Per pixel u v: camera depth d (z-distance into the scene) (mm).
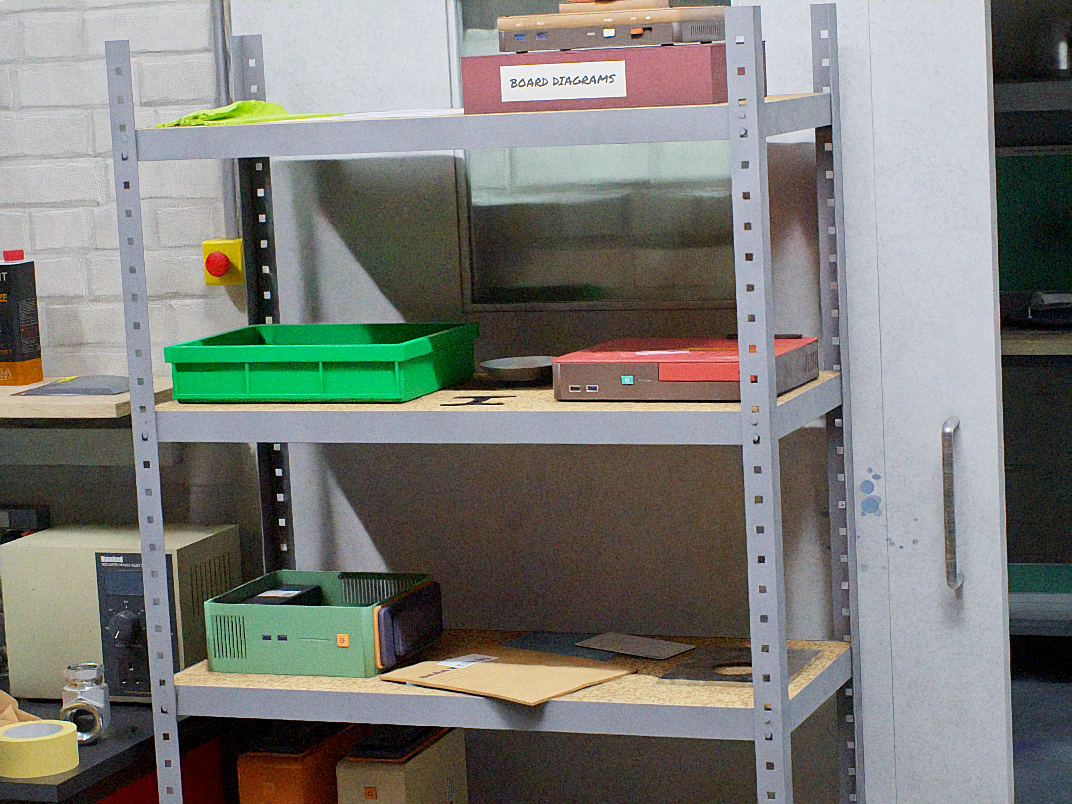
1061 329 6900
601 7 3684
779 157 3855
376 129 3579
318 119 3743
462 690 3663
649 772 4058
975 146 3755
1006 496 7554
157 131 3693
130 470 4377
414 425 3619
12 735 3797
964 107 3752
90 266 4350
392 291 4096
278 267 4157
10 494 4465
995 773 3870
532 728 3621
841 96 3811
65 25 4304
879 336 3840
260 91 4063
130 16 4262
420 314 4085
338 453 4166
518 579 4089
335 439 3664
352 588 4036
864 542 3891
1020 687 7009
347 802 3823
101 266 4343
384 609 3790
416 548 4142
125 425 4354
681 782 4042
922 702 3894
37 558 4116
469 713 3651
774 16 3829
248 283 4083
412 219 4068
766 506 3458
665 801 4056
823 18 3746
